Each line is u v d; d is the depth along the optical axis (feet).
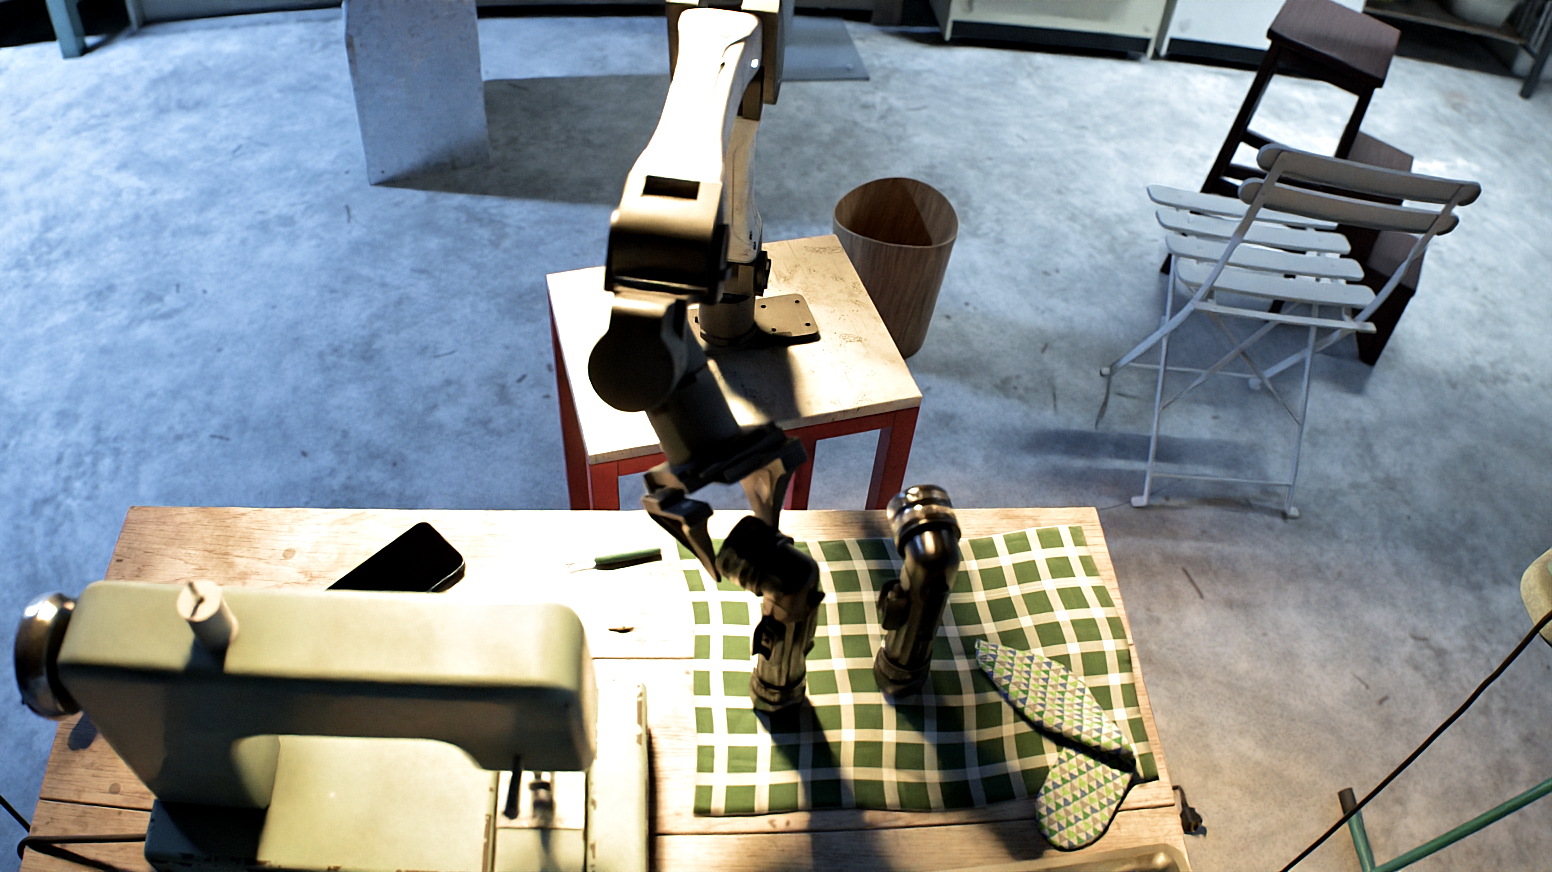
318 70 10.020
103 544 6.183
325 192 8.667
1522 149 10.999
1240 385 7.799
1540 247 9.596
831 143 9.499
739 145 3.232
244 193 8.628
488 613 2.228
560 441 7.015
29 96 9.722
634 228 2.452
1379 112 11.050
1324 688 6.080
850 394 3.961
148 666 2.058
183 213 8.423
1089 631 3.347
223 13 10.843
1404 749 5.802
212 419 6.936
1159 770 3.035
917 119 9.879
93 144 9.108
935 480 6.998
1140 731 3.115
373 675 2.108
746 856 2.811
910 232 7.697
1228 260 6.344
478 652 2.165
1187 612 6.416
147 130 9.269
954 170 9.355
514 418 7.120
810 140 9.509
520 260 8.186
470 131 8.722
